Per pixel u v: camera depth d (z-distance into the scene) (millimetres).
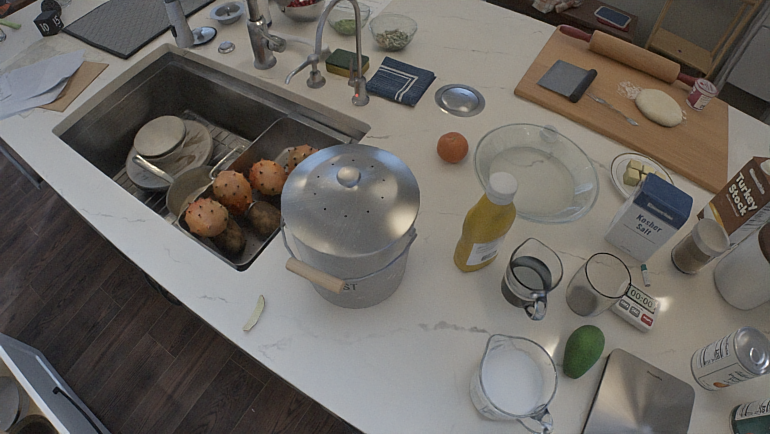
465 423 554
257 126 1127
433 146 849
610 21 2078
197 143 1135
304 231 494
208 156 1097
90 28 1147
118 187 778
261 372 1456
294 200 515
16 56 1089
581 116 892
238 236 862
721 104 963
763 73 1822
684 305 654
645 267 685
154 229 724
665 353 606
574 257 708
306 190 517
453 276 685
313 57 894
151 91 1126
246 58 1021
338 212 497
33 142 858
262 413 1373
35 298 1566
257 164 918
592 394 573
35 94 959
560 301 661
